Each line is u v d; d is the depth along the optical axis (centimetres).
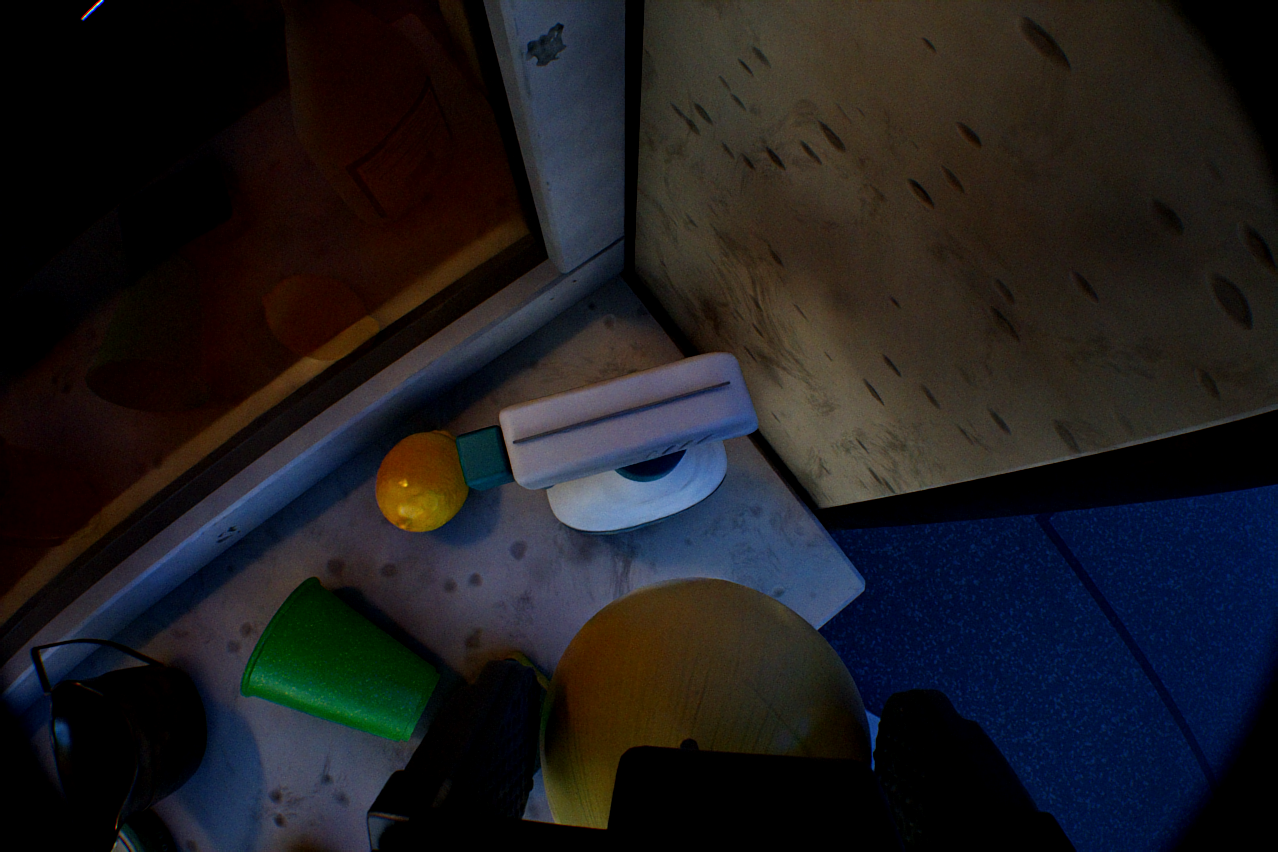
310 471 40.9
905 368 24.0
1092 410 16.6
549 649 41.5
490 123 31.8
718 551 43.1
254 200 136.9
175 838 37.8
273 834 38.3
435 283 41.0
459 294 40.9
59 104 87.5
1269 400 11.4
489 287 41.0
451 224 136.2
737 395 18.2
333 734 39.9
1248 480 26.8
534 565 42.6
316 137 140.7
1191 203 10.8
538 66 23.2
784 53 18.7
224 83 144.1
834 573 42.9
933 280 19.5
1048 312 16.0
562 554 42.8
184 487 37.8
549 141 27.8
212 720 39.8
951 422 23.5
